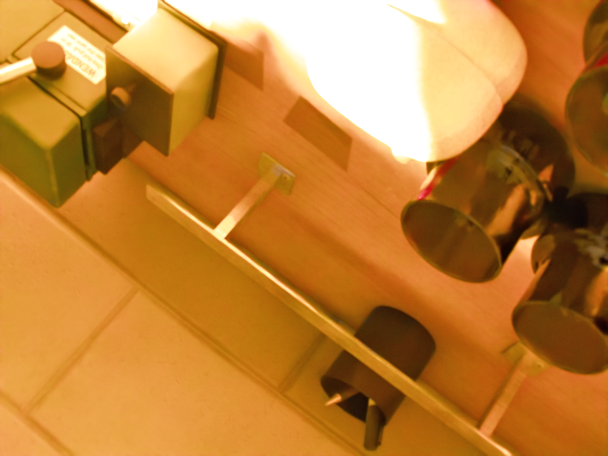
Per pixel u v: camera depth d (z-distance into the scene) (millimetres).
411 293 773
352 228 752
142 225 934
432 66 391
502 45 399
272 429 859
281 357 896
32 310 867
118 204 940
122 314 884
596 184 509
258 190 741
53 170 703
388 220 703
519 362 714
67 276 891
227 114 740
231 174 823
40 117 675
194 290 912
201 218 952
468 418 903
